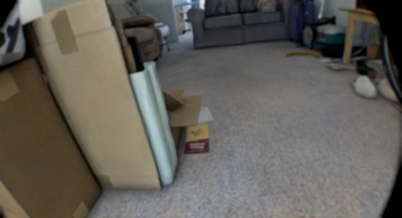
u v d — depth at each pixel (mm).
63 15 335
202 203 507
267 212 454
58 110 439
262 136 732
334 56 1579
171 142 585
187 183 577
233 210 474
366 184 458
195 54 2528
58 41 363
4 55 264
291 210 446
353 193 446
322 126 729
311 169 549
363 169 505
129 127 457
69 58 382
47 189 388
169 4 3904
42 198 372
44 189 380
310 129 725
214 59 2086
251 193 512
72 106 445
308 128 732
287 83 1181
